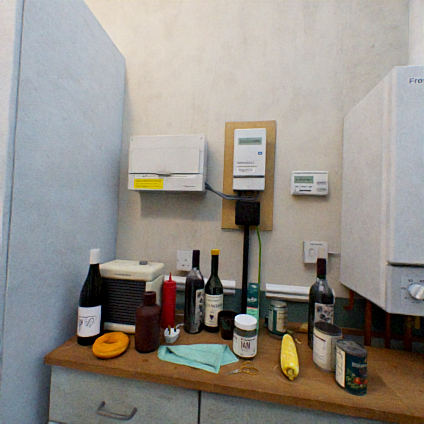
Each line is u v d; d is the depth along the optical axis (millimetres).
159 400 571
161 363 602
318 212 884
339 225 870
